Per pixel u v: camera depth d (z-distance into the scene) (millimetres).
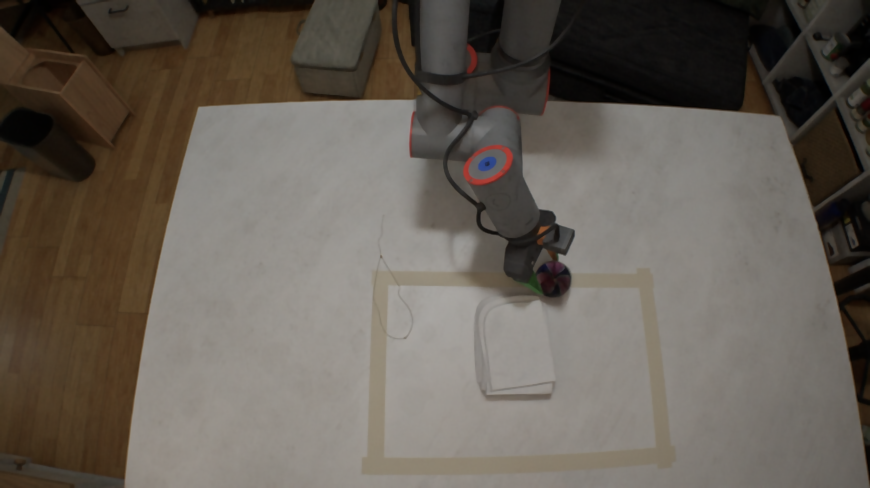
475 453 821
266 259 962
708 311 918
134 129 1955
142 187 1839
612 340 898
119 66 2110
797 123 1863
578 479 801
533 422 841
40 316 1622
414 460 816
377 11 1954
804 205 1014
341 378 872
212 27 2190
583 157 1056
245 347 892
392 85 2026
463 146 749
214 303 925
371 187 1025
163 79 2065
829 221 1624
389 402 856
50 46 2198
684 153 1064
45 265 1705
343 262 960
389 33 2149
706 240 979
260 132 1083
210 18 2217
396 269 954
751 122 1105
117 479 1287
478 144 743
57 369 1545
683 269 953
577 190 1023
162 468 800
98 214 1793
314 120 1094
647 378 869
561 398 857
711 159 1059
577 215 1000
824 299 924
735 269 953
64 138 1663
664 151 1065
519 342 865
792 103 1863
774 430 822
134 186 1842
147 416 836
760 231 988
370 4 1872
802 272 949
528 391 836
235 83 2042
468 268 955
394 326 910
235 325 908
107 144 1881
